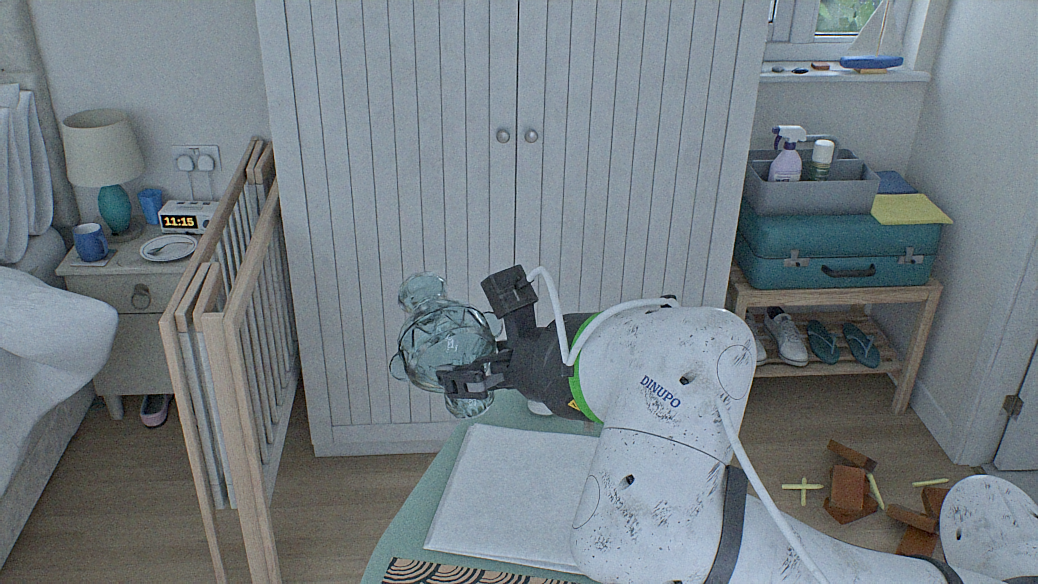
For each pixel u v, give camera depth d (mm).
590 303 2480
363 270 2371
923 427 2890
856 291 2670
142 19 2565
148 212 2751
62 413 2672
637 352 707
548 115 2192
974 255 2623
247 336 1981
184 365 1916
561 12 2067
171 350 1857
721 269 2449
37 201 2694
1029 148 2357
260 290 2179
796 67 2825
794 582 663
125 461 2690
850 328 3071
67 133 2484
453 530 1244
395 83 2122
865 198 2594
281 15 2015
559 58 2122
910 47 2838
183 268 2554
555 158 2251
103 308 2202
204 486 2053
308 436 2806
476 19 2060
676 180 2309
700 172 2302
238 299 1907
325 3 2015
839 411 2957
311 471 2667
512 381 858
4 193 2443
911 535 2431
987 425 2641
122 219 2669
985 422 2641
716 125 2240
